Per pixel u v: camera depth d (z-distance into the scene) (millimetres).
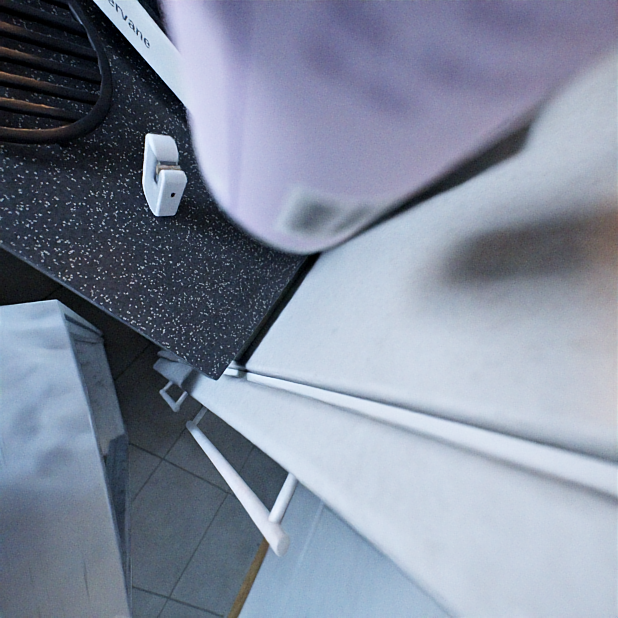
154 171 247
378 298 229
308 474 160
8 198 246
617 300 113
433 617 773
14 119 255
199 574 1105
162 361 934
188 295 312
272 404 236
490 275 162
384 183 53
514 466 102
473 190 241
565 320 120
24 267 924
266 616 1080
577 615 74
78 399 330
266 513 218
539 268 144
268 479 1290
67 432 323
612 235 132
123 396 1019
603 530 80
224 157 65
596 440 93
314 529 1158
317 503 1213
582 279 127
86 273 266
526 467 107
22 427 306
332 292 306
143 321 285
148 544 1025
